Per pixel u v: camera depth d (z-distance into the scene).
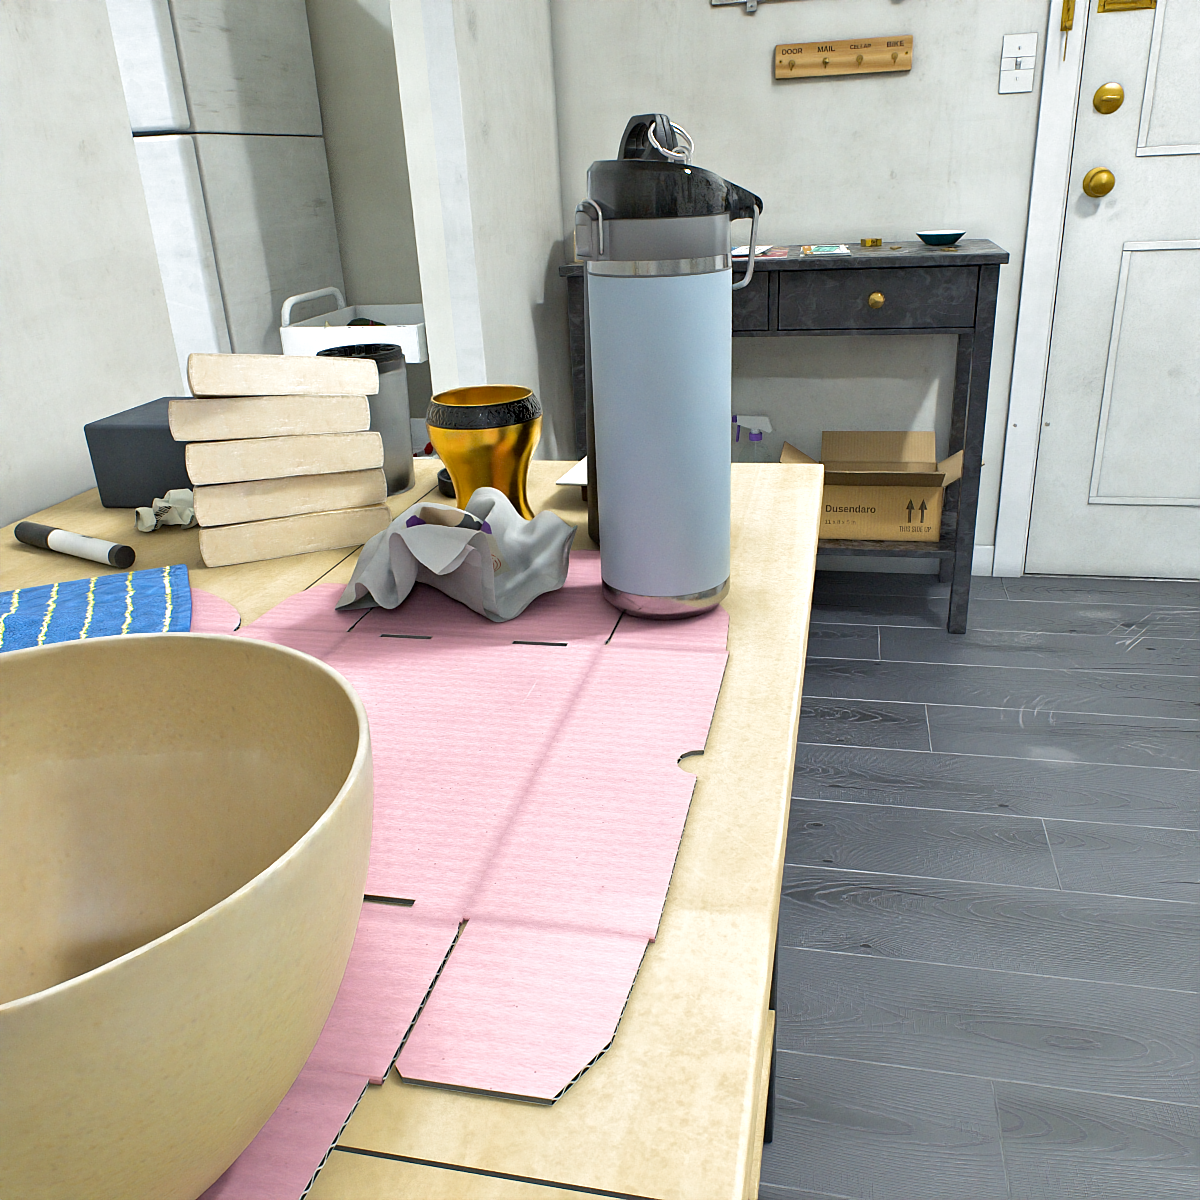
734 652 0.594
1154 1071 1.263
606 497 0.612
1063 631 2.409
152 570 0.757
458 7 1.899
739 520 0.810
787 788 0.467
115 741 0.352
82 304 1.003
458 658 0.597
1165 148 2.293
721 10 2.379
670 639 0.607
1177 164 2.304
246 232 2.318
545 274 2.506
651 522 0.599
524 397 0.748
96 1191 0.224
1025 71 2.292
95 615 0.672
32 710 0.342
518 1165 0.294
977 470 2.269
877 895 1.586
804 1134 1.205
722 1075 0.320
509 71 2.188
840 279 2.183
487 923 0.386
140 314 1.085
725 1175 0.288
